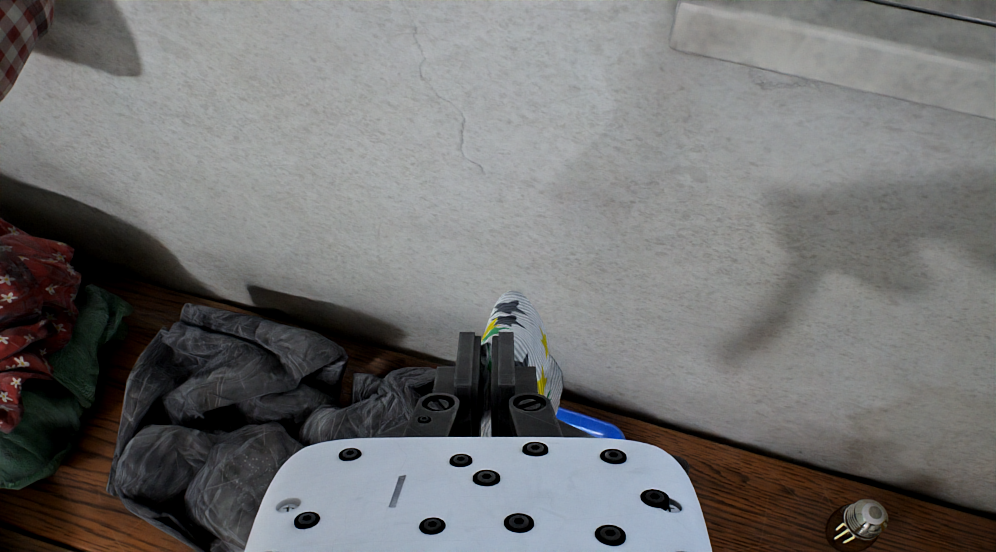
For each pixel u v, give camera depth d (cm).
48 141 67.8
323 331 83.5
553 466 20.0
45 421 70.4
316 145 57.4
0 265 64.6
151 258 80.8
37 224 82.0
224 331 71.6
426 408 24.7
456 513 18.1
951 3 36.5
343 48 48.5
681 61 42.0
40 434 69.7
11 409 64.8
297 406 71.0
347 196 61.7
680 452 74.9
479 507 18.3
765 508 72.4
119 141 64.6
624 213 53.7
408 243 64.7
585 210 54.6
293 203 64.8
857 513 63.8
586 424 74.6
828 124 42.6
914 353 57.2
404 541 17.2
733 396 69.8
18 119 66.2
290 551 17.3
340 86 51.4
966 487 71.1
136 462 65.7
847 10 36.2
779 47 36.9
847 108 41.4
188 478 67.4
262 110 55.9
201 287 83.0
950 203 44.7
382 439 21.6
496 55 45.3
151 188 69.3
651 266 57.7
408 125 52.6
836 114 41.9
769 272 54.4
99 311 71.9
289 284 76.8
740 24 36.4
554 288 63.9
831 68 37.0
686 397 72.5
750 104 43.0
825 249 50.8
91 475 73.1
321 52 49.3
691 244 54.3
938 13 36.4
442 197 58.2
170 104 58.4
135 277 85.7
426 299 71.6
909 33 35.6
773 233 51.0
